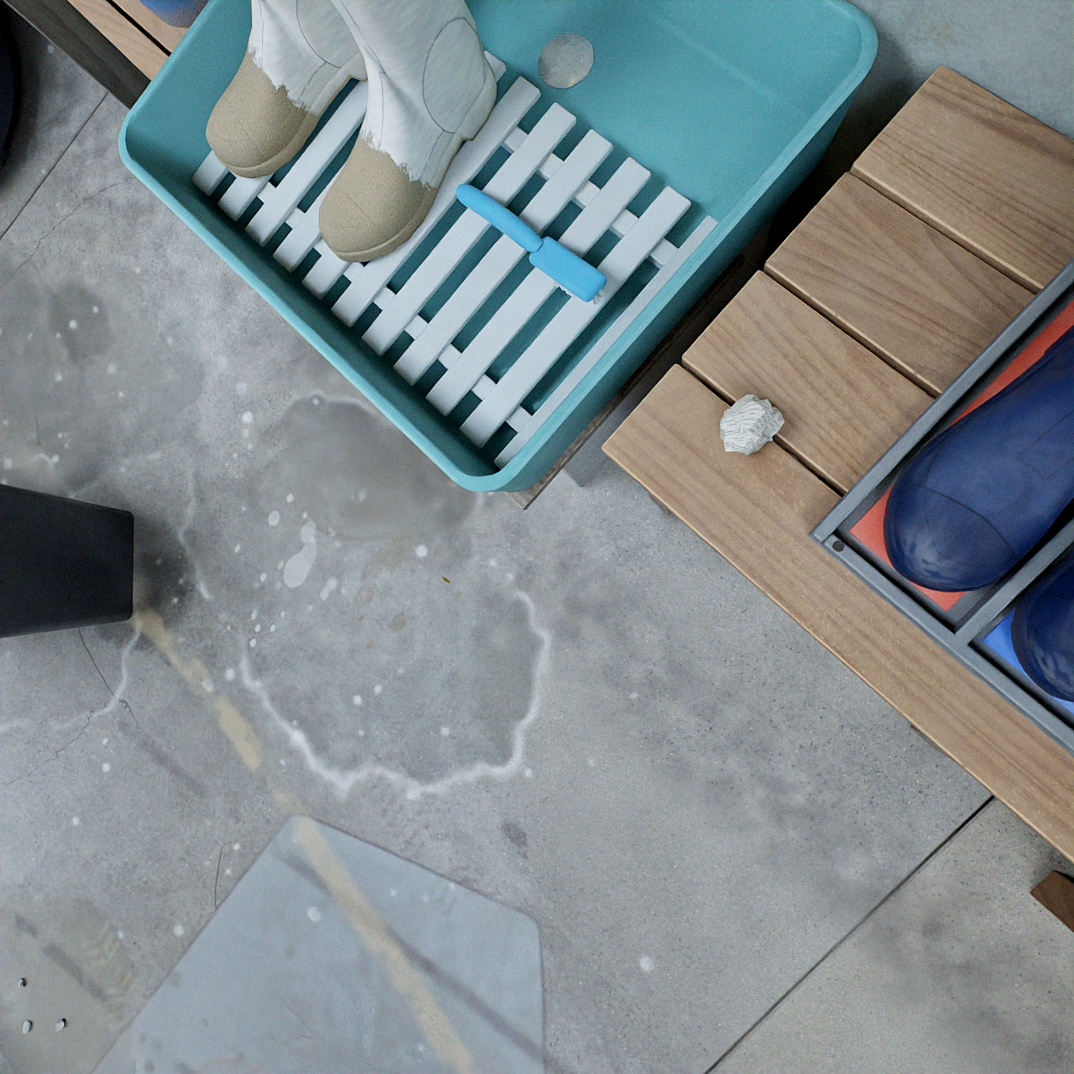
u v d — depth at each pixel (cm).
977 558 49.8
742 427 56.4
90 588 113.0
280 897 111.3
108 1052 116.5
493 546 107.2
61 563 107.5
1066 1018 85.0
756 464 60.3
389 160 70.8
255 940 111.7
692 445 61.8
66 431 129.2
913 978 89.0
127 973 116.9
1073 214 55.9
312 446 116.3
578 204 75.8
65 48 74.3
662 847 97.6
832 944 91.5
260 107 77.1
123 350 127.5
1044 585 51.9
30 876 123.2
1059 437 46.5
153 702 120.0
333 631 112.7
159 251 127.3
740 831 95.3
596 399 68.2
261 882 112.3
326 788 110.8
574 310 72.7
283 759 113.1
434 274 77.0
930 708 55.5
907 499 52.9
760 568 59.5
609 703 101.0
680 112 74.4
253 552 117.5
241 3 77.7
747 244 77.6
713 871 95.7
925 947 88.9
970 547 49.7
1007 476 48.7
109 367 128.0
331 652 112.5
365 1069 105.6
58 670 125.4
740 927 94.3
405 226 76.3
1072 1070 84.6
